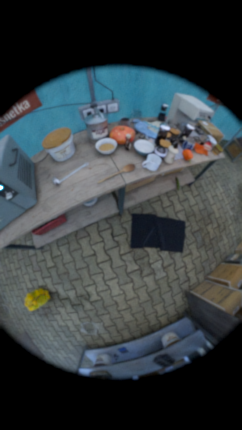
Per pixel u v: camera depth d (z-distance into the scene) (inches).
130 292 50.43
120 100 30.24
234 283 32.80
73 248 54.45
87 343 42.84
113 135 26.01
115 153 28.23
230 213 57.97
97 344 42.95
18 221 24.81
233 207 59.02
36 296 39.24
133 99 30.71
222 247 53.73
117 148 28.62
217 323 22.58
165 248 54.18
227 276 37.39
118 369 23.74
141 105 34.06
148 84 23.04
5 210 19.39
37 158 28.80
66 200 25.72
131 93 27.45
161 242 54.10
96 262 53.42
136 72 17.66
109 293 50.34
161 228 56.00
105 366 24.53
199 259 52.91
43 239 47.52
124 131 25.37
